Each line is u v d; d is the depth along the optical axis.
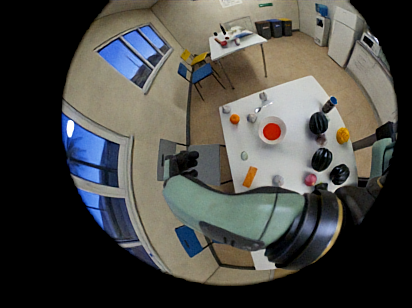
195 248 0.235
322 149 0.283
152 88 1.074
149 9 0.666
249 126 0.555
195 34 2.004
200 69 1.610
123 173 0.395
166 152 0.724
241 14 1.629
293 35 1.897
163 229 0.353
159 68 1.211
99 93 0.283
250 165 0.462
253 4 1.302
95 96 0.236
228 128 0.599
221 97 1.727
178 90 1.713
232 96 1.643
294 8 1.131
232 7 1.403
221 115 0.659
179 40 2.014
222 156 1.276
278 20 1.510
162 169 0.629
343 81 0.867
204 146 0.916
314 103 0.444
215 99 1.762
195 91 2.123
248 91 1.565
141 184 0.519
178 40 2.002
